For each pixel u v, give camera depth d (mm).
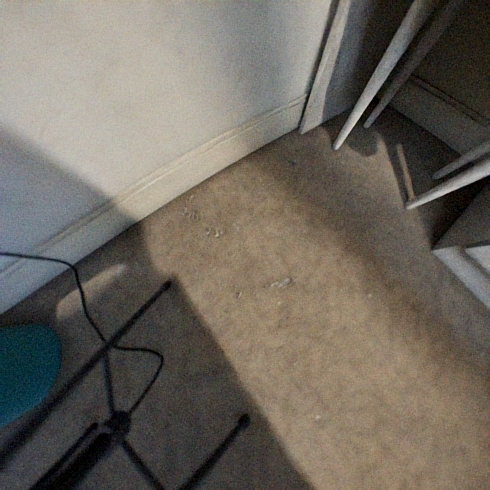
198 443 257
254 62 270
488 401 257
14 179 194
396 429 253
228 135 368
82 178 252
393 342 298
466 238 298
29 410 273
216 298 337
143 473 140
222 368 295
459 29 328
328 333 309
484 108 369
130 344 311
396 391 271
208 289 344
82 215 303
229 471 243
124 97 205
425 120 477
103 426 154
